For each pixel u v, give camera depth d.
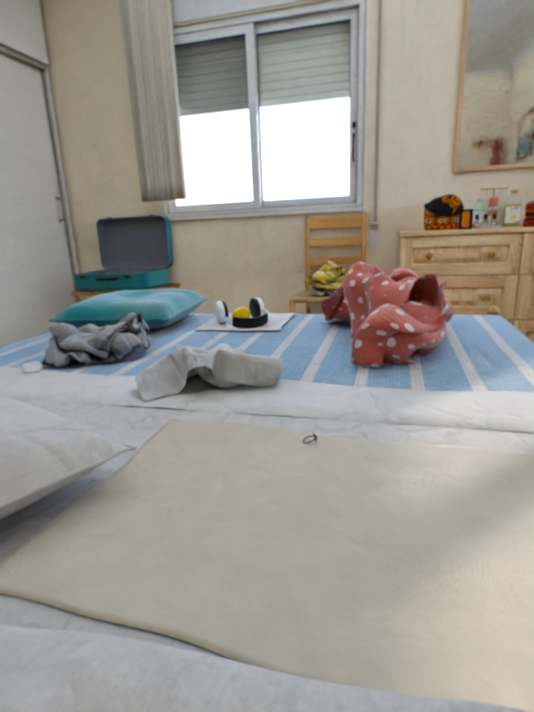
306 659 0.342
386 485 0.564
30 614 0.397
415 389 0.877
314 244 2.993
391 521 0.496
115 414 0.831
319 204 3.013
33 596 0.414
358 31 2.685
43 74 3.163
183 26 2.891
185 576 0.430
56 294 3.372
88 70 3.112
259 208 3.100
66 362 1.102
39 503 0.561
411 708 0.208
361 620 0.374
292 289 3.170
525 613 0.374
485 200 2.716
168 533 0.493
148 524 0.510
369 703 0.214
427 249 2.451
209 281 3.312
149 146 3.022
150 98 2.931
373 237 2.933
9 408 0.596
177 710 0.207
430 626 0.366
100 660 0.227
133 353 1.232
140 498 0.560
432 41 2.566
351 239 2.923
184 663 0.232
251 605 0.393
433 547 0.454
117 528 0.505
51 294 3.322
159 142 2.996
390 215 2.875
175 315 1.441
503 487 0.549
